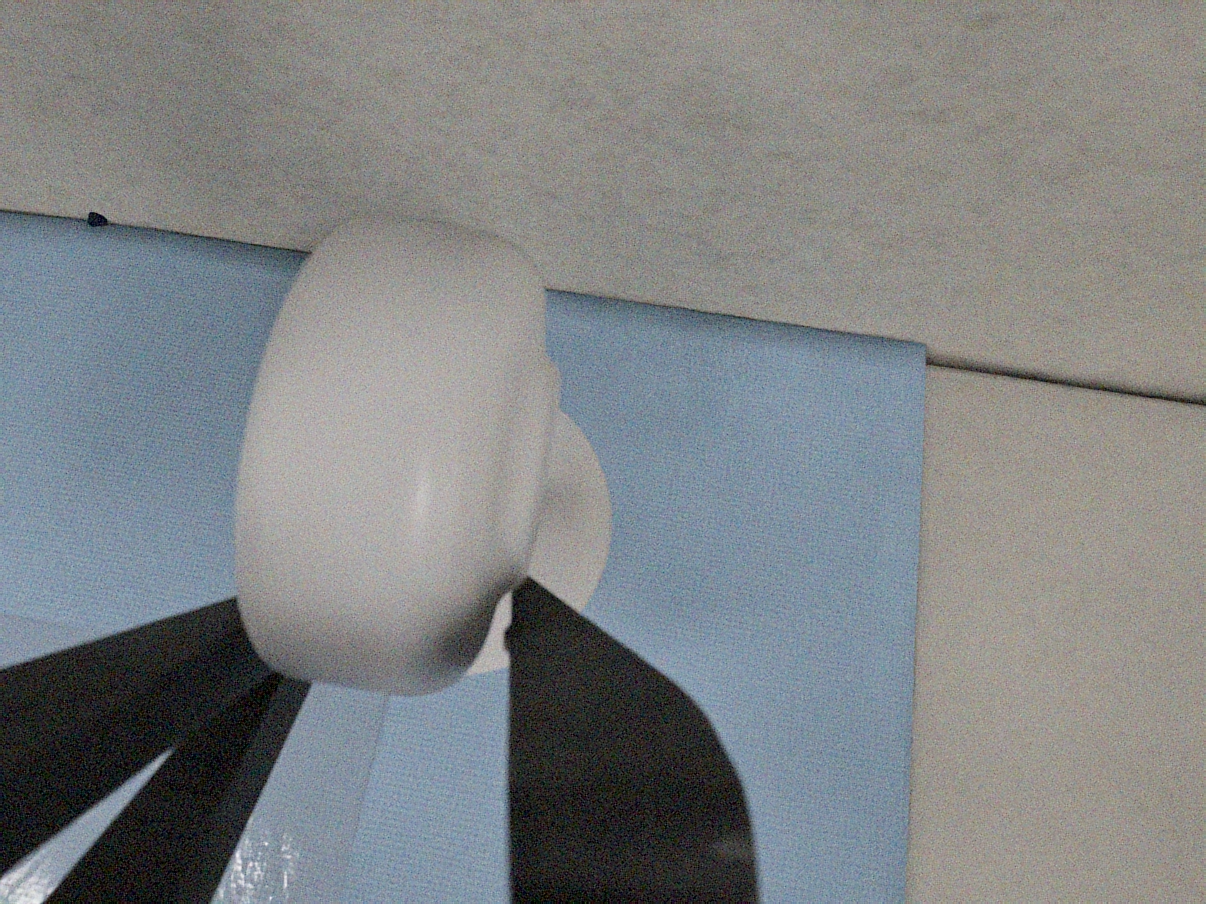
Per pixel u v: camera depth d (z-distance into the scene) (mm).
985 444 265
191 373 280
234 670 110
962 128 192
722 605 246
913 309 260
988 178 205
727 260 255
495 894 221
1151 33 163
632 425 268
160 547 259
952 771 230
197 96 232
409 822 228
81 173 279
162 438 272
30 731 79
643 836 67
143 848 104
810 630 242
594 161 226
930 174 207
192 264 295
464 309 95
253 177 262
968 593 248
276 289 291
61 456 271
